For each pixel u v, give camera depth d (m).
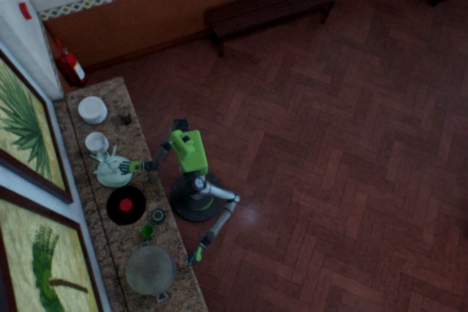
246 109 3.968
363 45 4.356
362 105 4.057
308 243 3.481
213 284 3.307
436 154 3.884
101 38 3.654
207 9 3.900
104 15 3.401
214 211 3.501
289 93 4.067
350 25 4.455
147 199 2.641
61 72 3.214
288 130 3.901
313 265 3.409
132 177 2.695
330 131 3.921
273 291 3.310
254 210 3.570
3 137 1.612
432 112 4.068
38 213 1.669
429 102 4.113
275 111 3.977
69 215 2.232
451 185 3.765
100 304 2.056
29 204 1.578
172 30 3.978
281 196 3.635
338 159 3.808
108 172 2.691
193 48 4.222
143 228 2.471
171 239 2.547
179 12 3.769
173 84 4.037
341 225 3.559
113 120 2.853
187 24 3.989
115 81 2.979
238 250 3.426
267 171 3.723
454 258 3.496
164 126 3.848
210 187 2.380
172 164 3.700
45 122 2.388
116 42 3.794
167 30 3.945
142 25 3.722
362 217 3.598
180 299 2.410
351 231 3.542
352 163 3.800
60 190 2.101
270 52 4.254
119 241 2.525
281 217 3.558
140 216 2.593
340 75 4.186
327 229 3.538
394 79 4.202
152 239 2.541
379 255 3.472
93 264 2.357
